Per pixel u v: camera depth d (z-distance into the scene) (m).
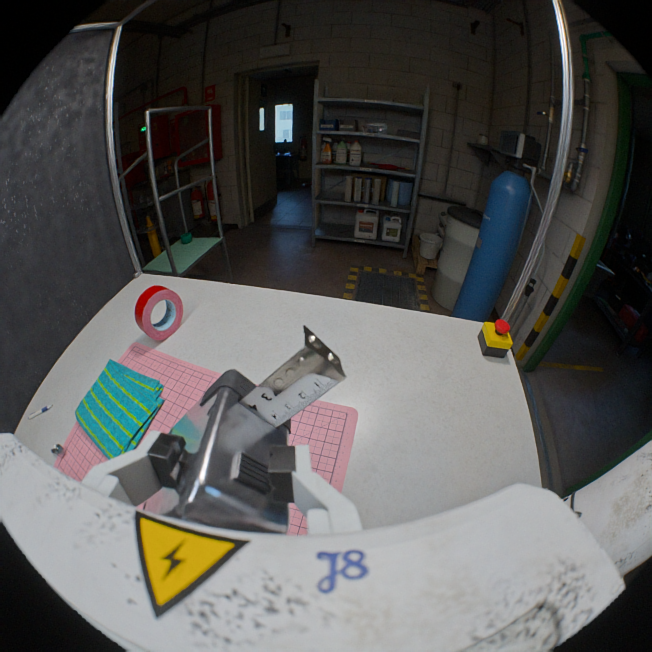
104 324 0.564
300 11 1.121
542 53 0.526
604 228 0.708
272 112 2.792
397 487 0.334
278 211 3.617
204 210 2.854
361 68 1.624
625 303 1.654
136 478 0.055
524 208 0.970
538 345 1.308
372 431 0.414
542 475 0.865
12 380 0.219
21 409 0.238
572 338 1.712
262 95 2.342
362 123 2.048
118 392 0.375
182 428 0.114
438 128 1.928
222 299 0.677
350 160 2.063
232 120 2.111
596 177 0.607
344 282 2.137
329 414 0.434
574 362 1.482
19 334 0.264
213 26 1.149
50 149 0.213
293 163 5.277
